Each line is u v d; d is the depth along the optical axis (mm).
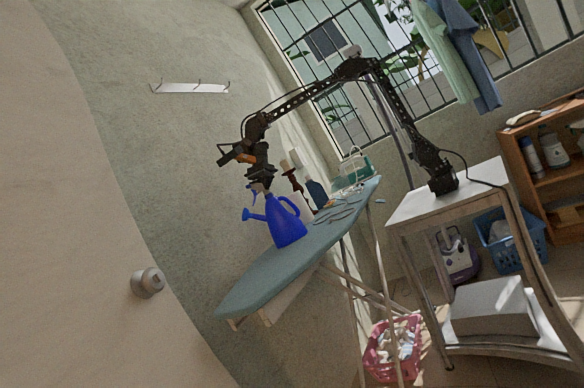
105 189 535
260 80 1744
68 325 373
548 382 792
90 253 452
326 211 1201
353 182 1516
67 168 470
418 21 1263
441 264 1169
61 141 477
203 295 815
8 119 420
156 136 904
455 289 1477
